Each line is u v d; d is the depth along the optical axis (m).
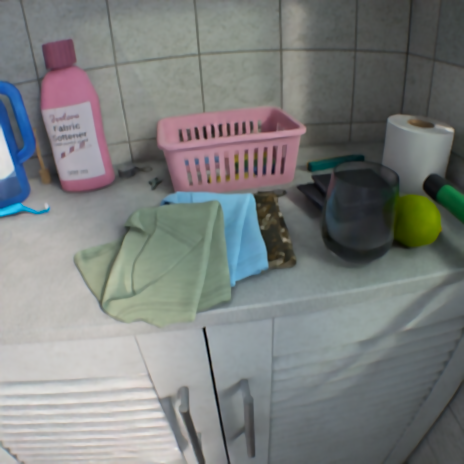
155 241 0.393
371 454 0.665
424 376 0.506
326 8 0.559
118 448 0.490
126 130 0.639
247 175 0.548
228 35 0.569
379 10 0.567
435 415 0.601
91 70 0.566
